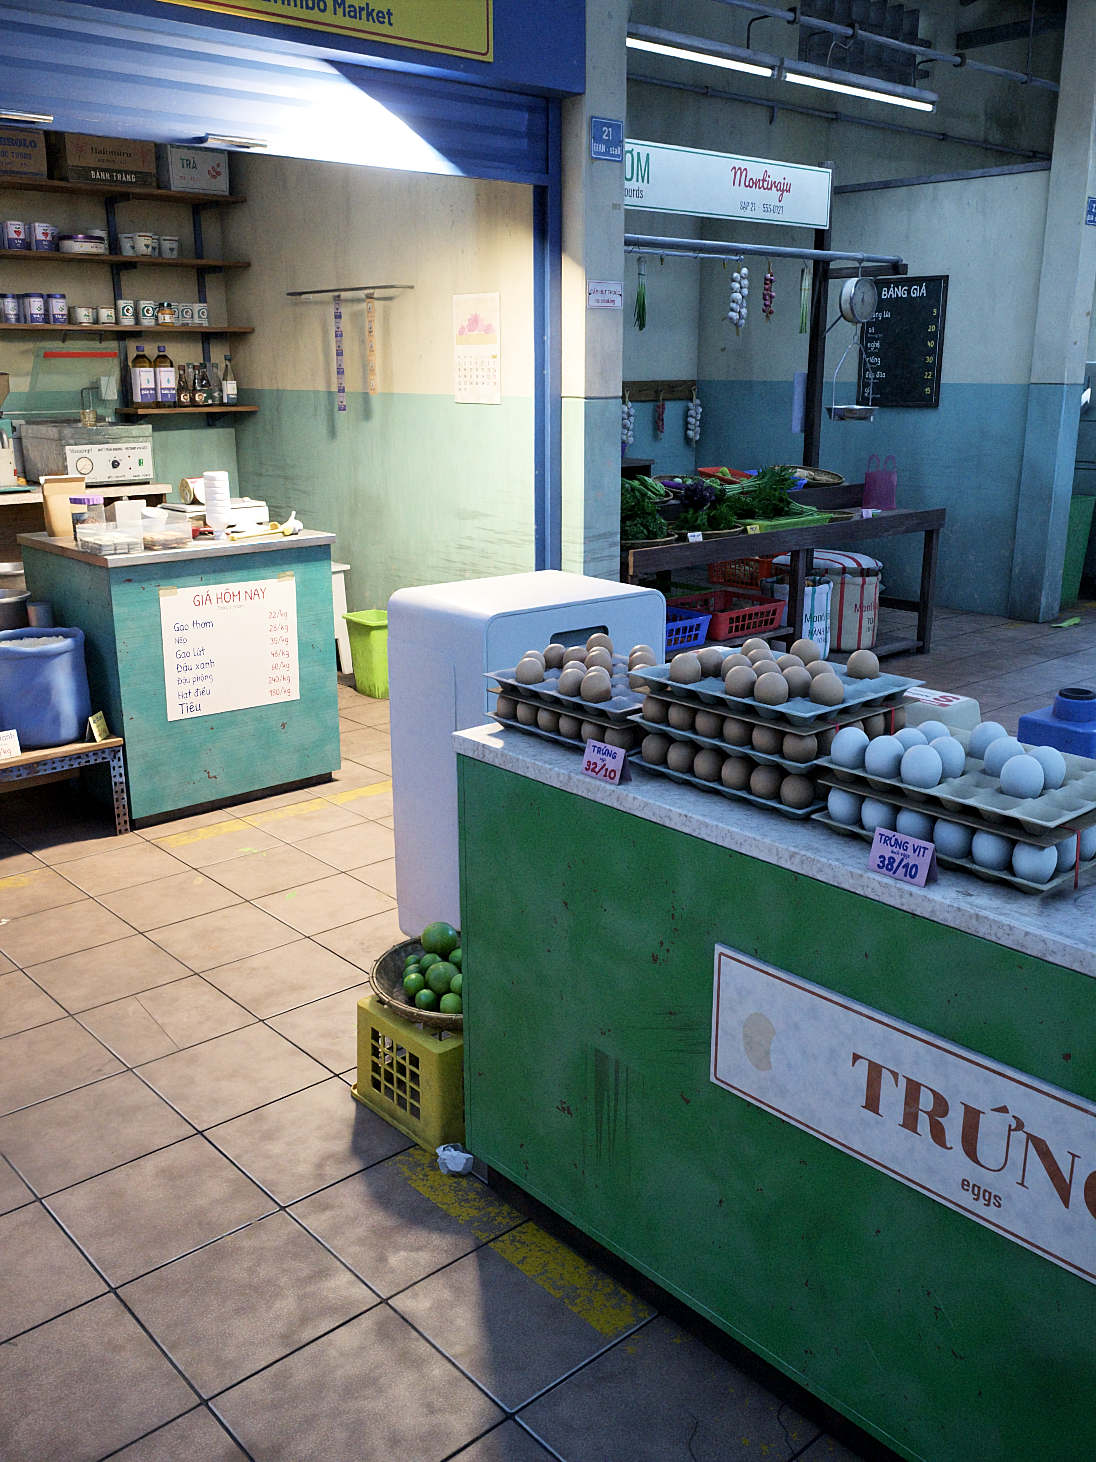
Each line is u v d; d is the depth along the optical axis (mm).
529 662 1970
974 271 6953
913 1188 1501
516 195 4609
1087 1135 1311
